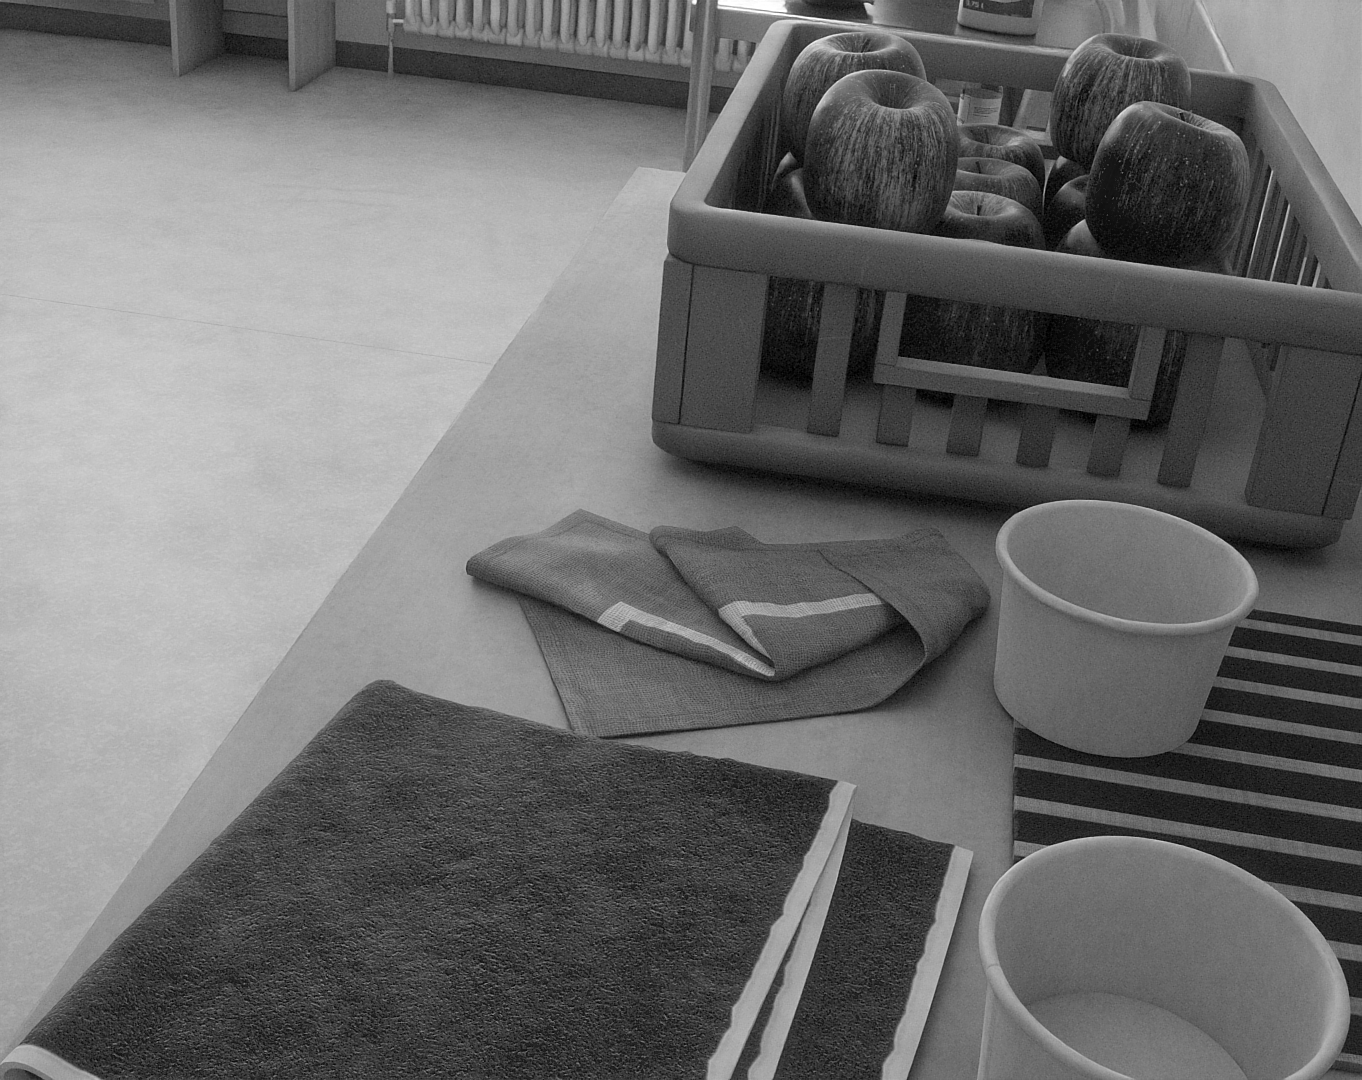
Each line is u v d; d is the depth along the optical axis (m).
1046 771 0.583
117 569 2.304
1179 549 0.630
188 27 4.481
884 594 0.654
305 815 0.521
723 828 0.532
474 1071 0.437
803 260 0.703
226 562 2.343
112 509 2.446
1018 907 0.450
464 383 2.922
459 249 3.497
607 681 0.613
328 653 0.616
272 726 0.575
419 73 4.668
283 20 4.648
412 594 0.656
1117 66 0.926
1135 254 0.826
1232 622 0.569
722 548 0.693
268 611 2.244
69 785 1.897
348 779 0.539
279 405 2.789
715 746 0.586
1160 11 2.373
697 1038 0.454
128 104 4.225
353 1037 0.444
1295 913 0.439
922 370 0.720
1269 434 0.708
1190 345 0.706
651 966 0.476
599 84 4.599
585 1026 0.454
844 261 0.701
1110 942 0.472
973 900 0.527
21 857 1.787
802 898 0.507
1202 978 0.466
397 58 4.659
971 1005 0.486
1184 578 0.630
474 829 0.521
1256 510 0.724
